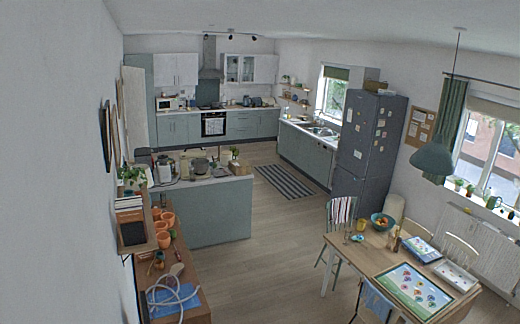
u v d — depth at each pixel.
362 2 1.342
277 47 6.850
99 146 1.161
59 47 0.547
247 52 6.768
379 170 3.956
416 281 2.003
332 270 2.921
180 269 1.890
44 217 0.392
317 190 5.040
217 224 3.387
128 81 3.546
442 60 3.137
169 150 6.370
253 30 4.288
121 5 1.656
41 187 0.397
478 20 1.180
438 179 3.263
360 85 4.106
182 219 3.157
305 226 3.995
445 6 1.075
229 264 3.191
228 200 3.324
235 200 3.366
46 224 0.396
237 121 6.754
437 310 1.726
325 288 2.750
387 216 2.747
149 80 5.536
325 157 4.743
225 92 6.931
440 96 3.261
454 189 3.217
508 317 2.382
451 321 1.812
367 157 3.740
